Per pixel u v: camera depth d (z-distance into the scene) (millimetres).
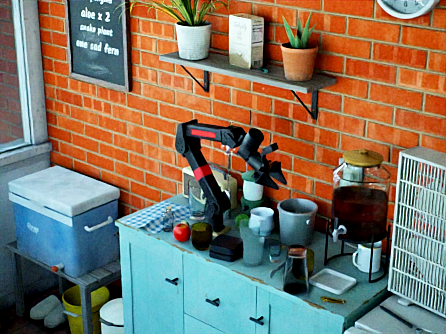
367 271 2807
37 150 4105
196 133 3012
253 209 3105
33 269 4315
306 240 2991
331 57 2870
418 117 2702
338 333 2588
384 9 2626
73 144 4045
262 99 3137
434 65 2612
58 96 4021
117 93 3711
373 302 2691
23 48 3952
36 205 3742
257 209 3115
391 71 2723
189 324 3084
